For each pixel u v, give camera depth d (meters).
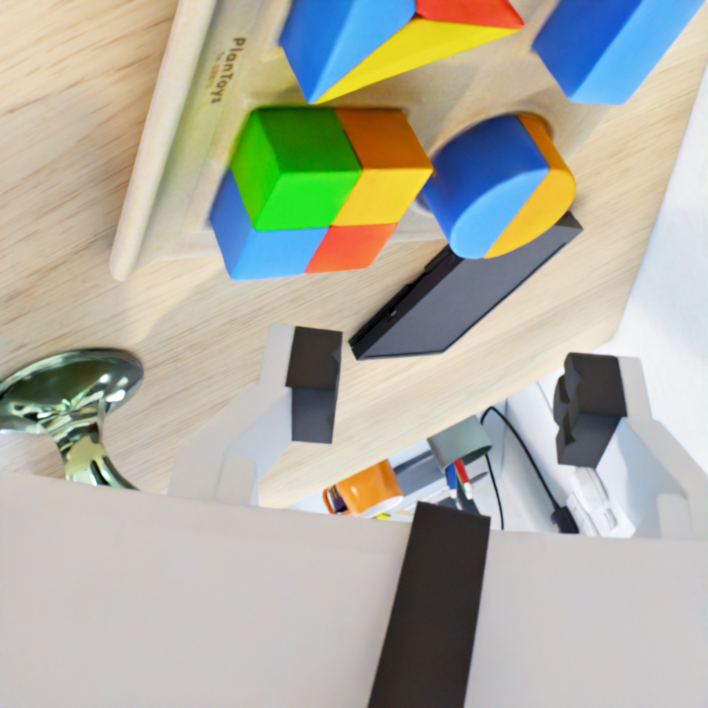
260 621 0.110
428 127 0.263
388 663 0.099
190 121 0.220
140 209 0.227
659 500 0.132
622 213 0.432
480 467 1.736
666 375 0.573
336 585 0.114
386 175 0.232
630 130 0.355
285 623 0.110
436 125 0.263
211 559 0.117
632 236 0.469
